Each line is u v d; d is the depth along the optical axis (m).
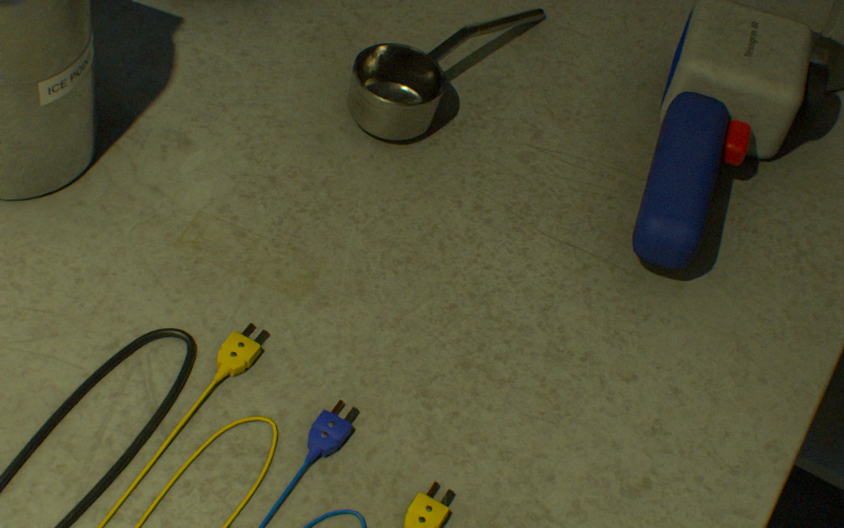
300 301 0.734
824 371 0.752
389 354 0.721
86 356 0.696
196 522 0.648
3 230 0.737
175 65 0.830
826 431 1.507
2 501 0.641
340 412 0.695
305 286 0.741
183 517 0.648
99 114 0.798
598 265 0.777
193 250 0.746
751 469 0.707
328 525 0.656
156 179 0.773
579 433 0.706
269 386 0.699
